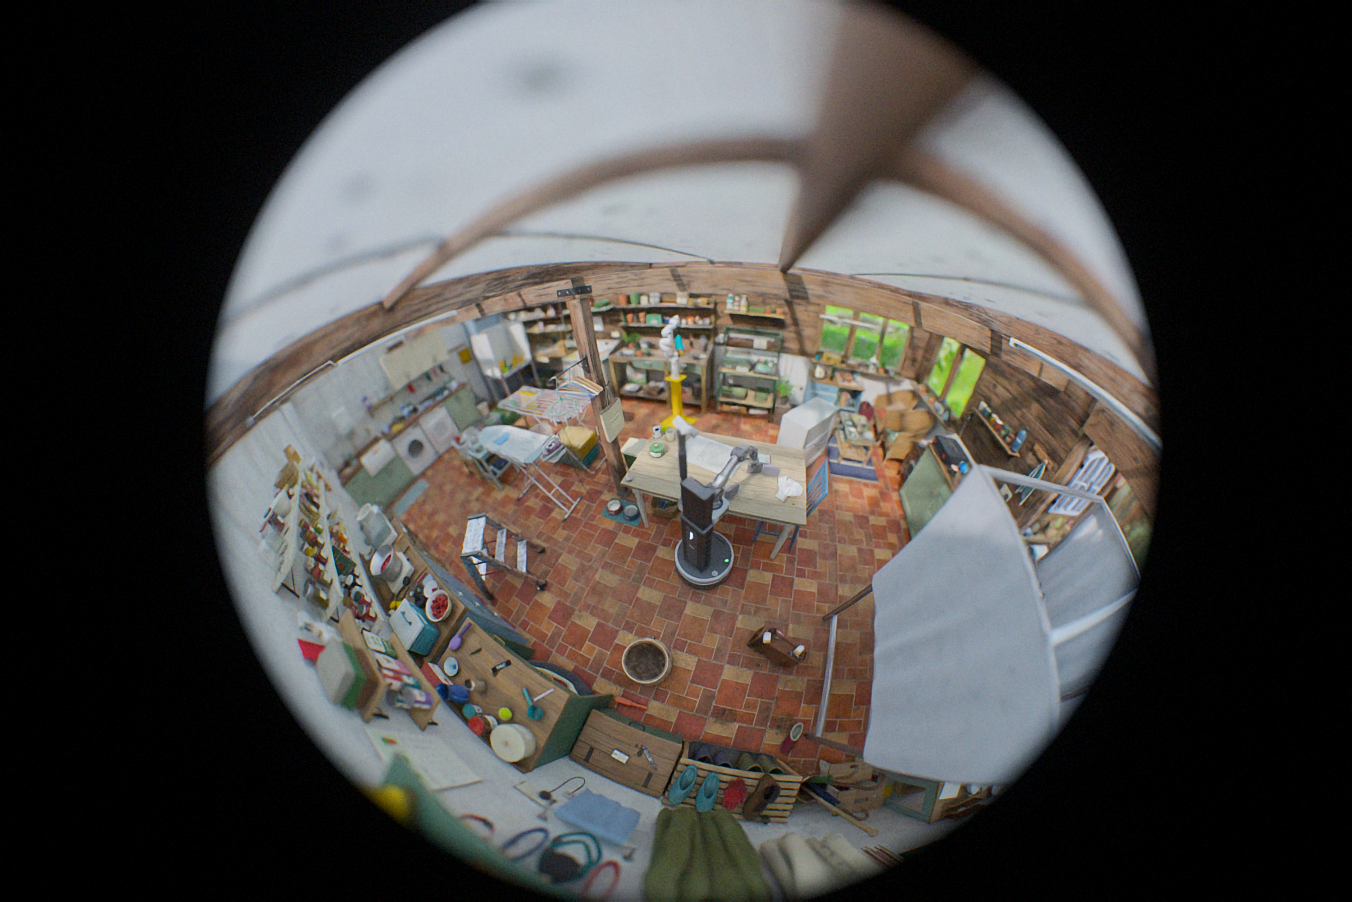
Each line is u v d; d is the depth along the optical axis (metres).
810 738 0.882
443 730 0.345
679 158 0.173
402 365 2.725
